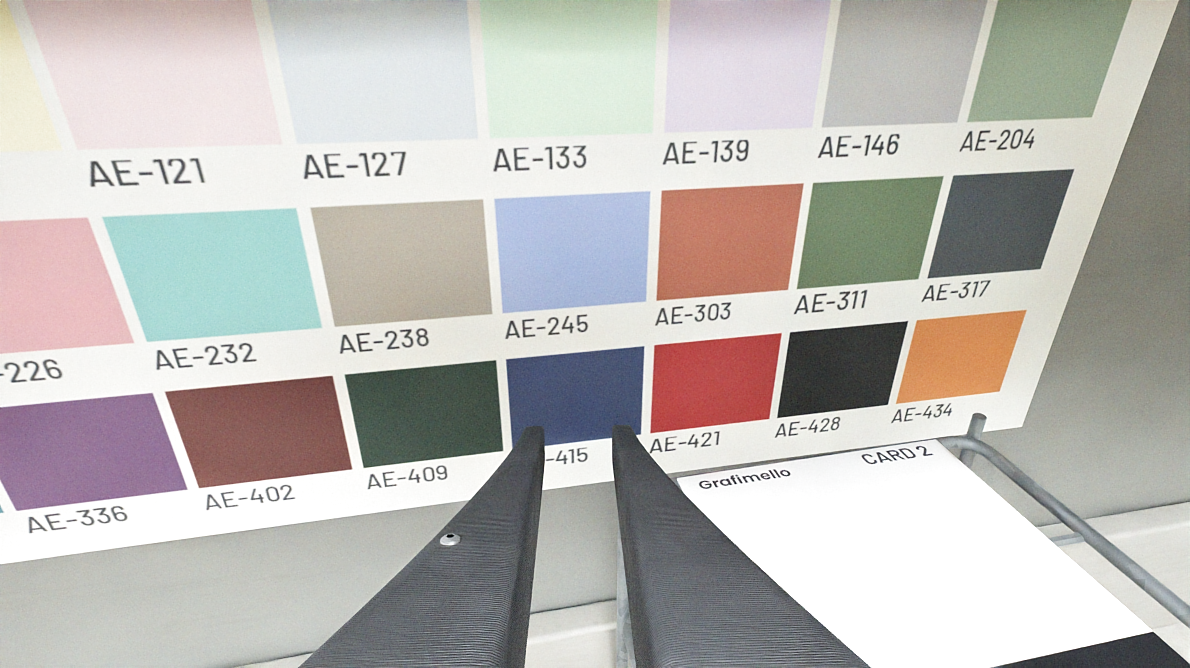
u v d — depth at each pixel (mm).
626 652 327
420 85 226
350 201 238
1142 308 347
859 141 269
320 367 265
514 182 247
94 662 310
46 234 223
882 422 343
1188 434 403
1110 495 415
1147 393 378
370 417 280
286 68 215
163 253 233
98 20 200
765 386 316
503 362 281
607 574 354
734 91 249
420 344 269
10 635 293
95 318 238
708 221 271
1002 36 262
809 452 342
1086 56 273
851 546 248
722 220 272
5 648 296
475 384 283
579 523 334
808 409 329
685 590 75
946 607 224
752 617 70
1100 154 296
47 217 221
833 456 296
